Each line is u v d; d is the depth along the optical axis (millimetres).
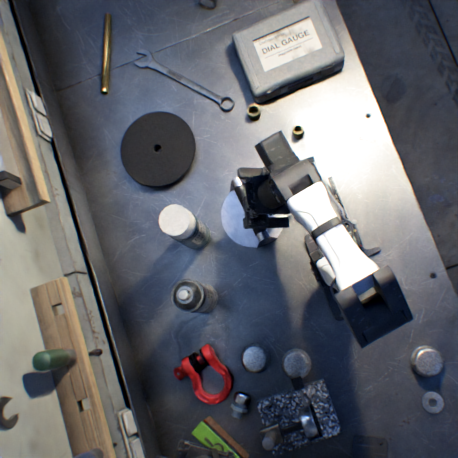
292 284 1249
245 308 1256
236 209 1291
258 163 1302
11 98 990
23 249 989
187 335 1265
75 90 1397
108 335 1304
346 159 1274
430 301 1202
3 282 885
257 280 1261
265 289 1256
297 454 1194
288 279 1252
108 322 1204
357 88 1296
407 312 847
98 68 1397
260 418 1215
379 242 1236
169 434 1238
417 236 1226
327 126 1292
